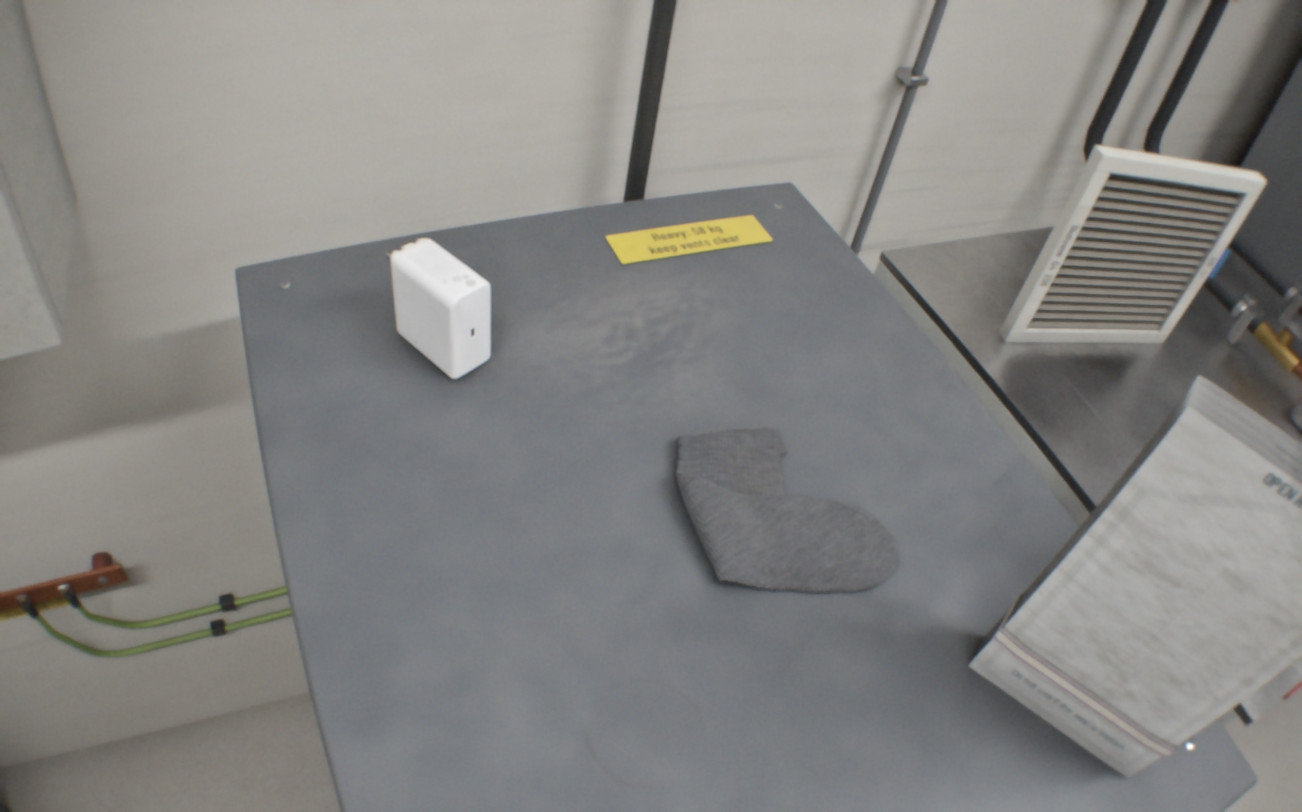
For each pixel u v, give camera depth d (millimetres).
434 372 624
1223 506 351
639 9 750
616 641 504
